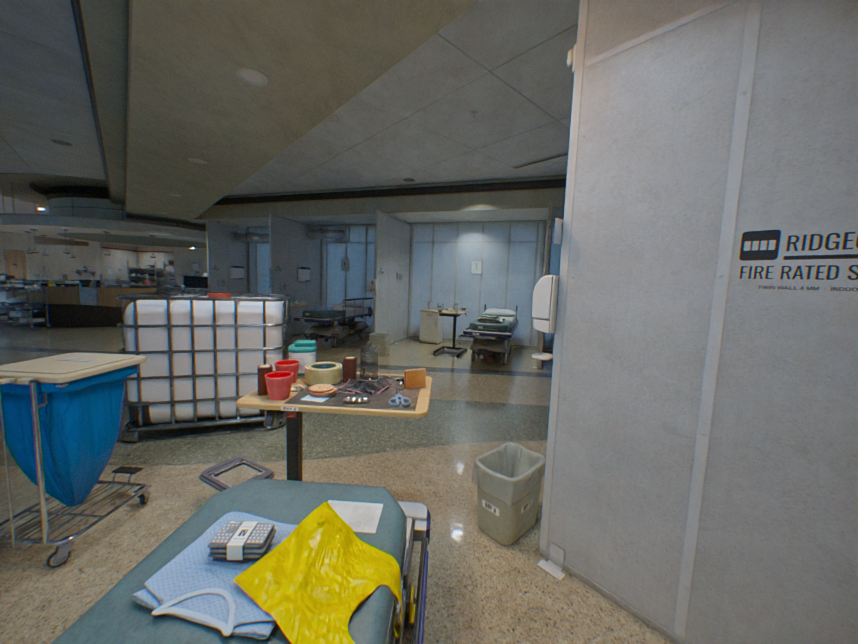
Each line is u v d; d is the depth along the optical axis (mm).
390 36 1969
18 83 3609
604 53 1418
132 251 14420
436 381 4726
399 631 797
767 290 1091
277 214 7872
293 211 7727
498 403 3929
